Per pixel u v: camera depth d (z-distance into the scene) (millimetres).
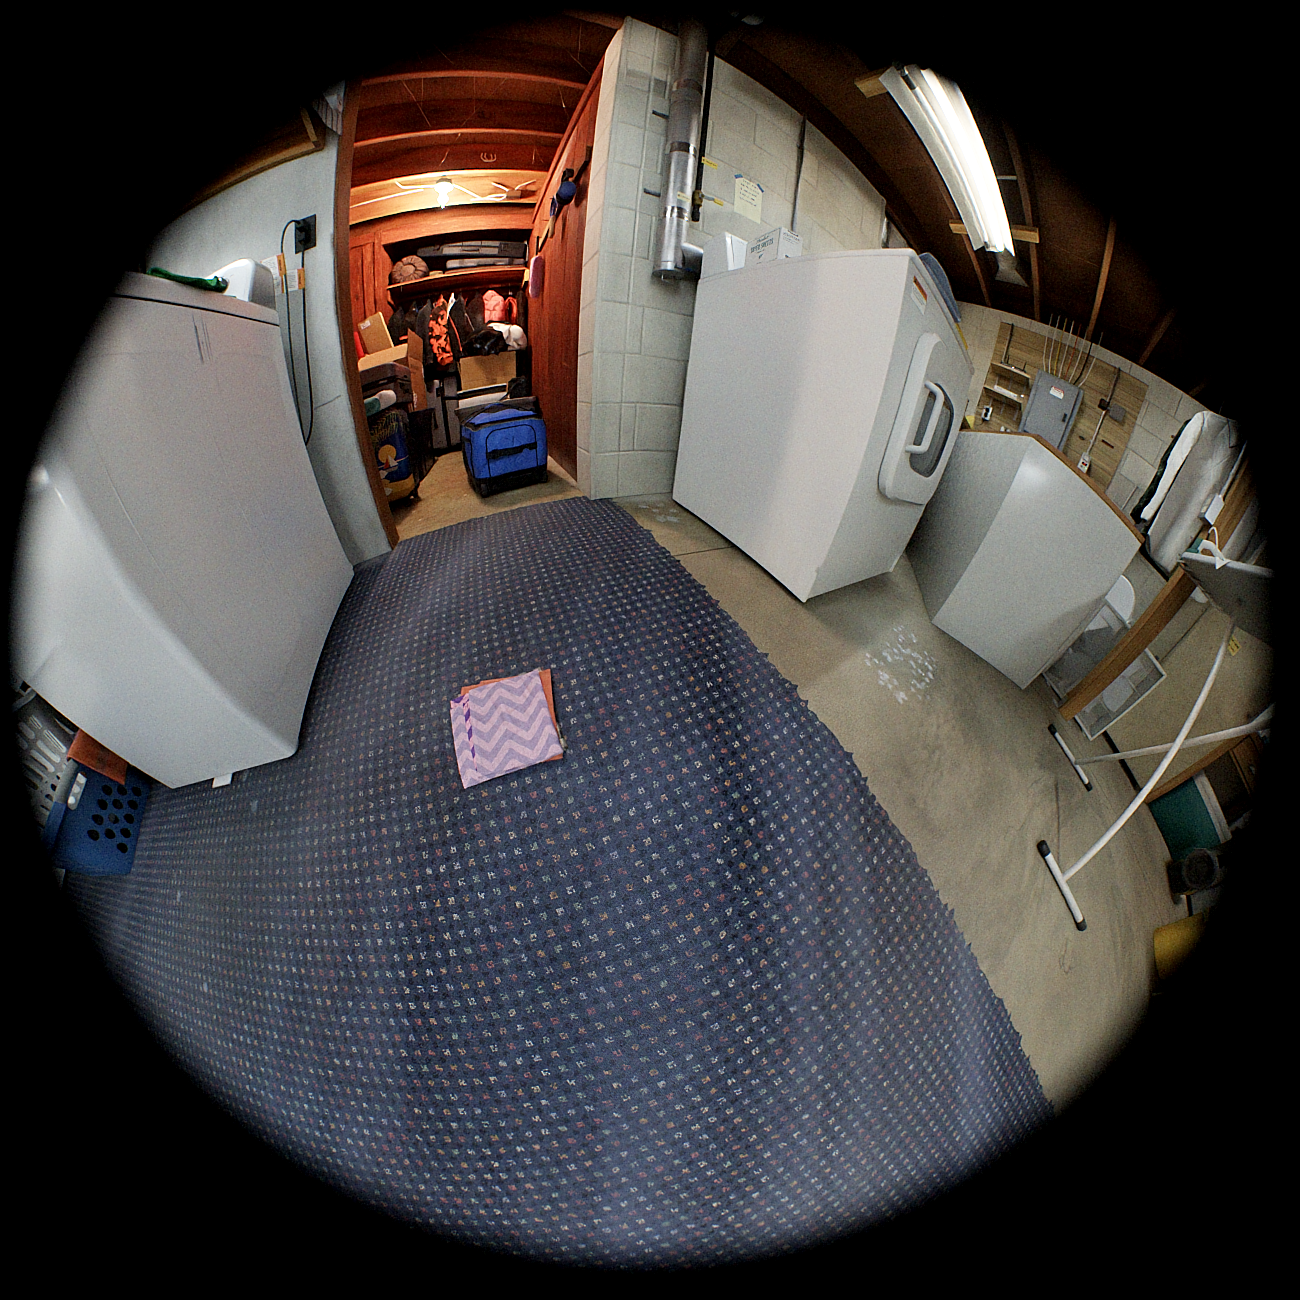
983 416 915
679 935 265
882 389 325
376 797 329
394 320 946
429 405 1682
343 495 618
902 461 440
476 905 261
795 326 393
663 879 322
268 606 304
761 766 447
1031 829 244
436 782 376
